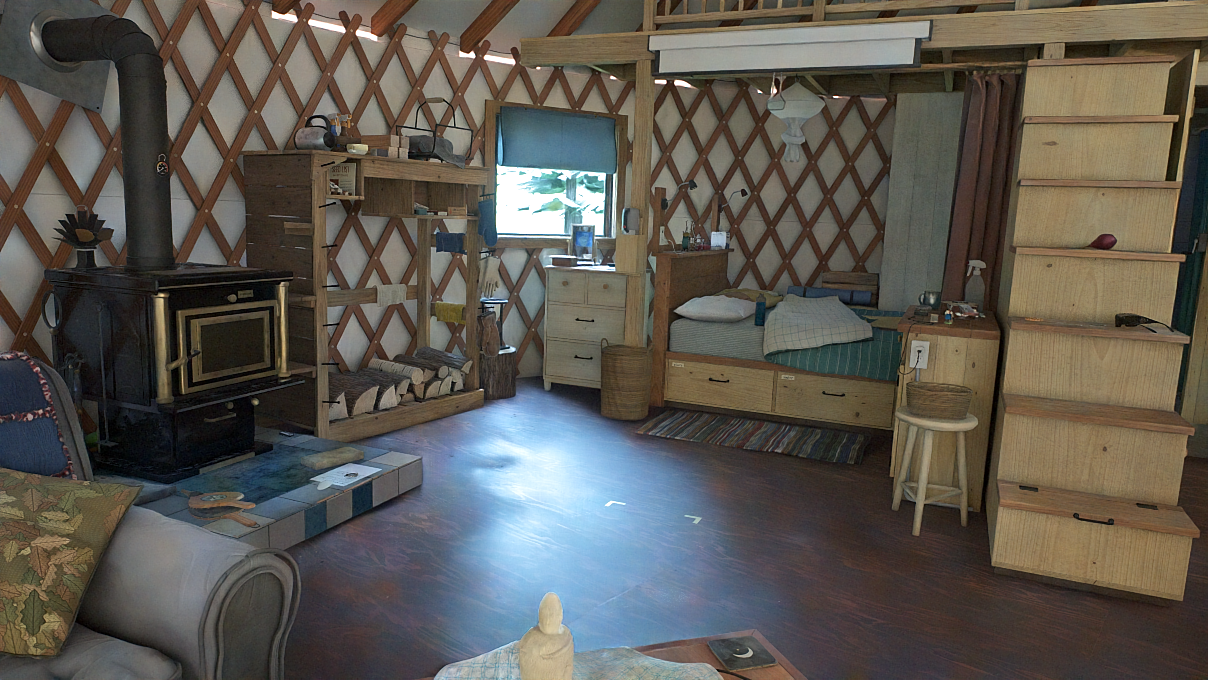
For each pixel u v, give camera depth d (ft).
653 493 11.602
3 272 10.818
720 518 10.738
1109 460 9.351
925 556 9.763
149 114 10.385
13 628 4.400
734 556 9.552
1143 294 10.264
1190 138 18.800
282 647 5.205
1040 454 9.633
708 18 15.274
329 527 9.900
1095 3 16.666
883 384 14.998
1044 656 7.581
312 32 14.741
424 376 15.181
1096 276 10.446
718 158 20.593
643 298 16.462
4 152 10.701
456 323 18.045
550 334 17.704
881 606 8.446
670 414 16.103
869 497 11.784
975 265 13.371
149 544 5.021
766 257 21.290
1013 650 7.667
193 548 4.974
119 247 12.341
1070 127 11.617
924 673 7.215
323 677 6.804
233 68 13.613
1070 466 9.521
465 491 11.390
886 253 18.981
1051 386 10.155
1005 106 13.623
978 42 13.305
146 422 10.336
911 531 10.541
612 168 19.224
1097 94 12.057
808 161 20.953
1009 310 10.902
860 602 8.517
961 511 10.773
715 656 4.860
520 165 18.106
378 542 9.561
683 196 20.344
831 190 21.085
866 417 15.197
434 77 16.865
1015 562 9.208
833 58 14.028
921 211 18.562
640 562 9.289
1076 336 9.975
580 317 17.359
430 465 12.472
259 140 14.273
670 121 20.053
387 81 16.154
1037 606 8.580
